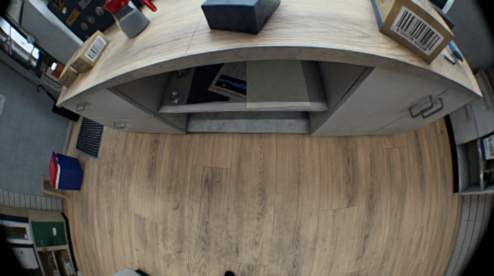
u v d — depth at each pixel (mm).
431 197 398
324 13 190
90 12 318
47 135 840
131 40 278
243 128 724
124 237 688
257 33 184
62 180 678
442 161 437
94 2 282
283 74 502
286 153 744
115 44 309
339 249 504
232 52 192
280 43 175
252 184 720
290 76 495
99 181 889
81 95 298
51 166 635
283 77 498
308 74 488
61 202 876
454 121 379
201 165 798
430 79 134
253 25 171
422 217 379
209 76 553
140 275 492
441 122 524
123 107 433
